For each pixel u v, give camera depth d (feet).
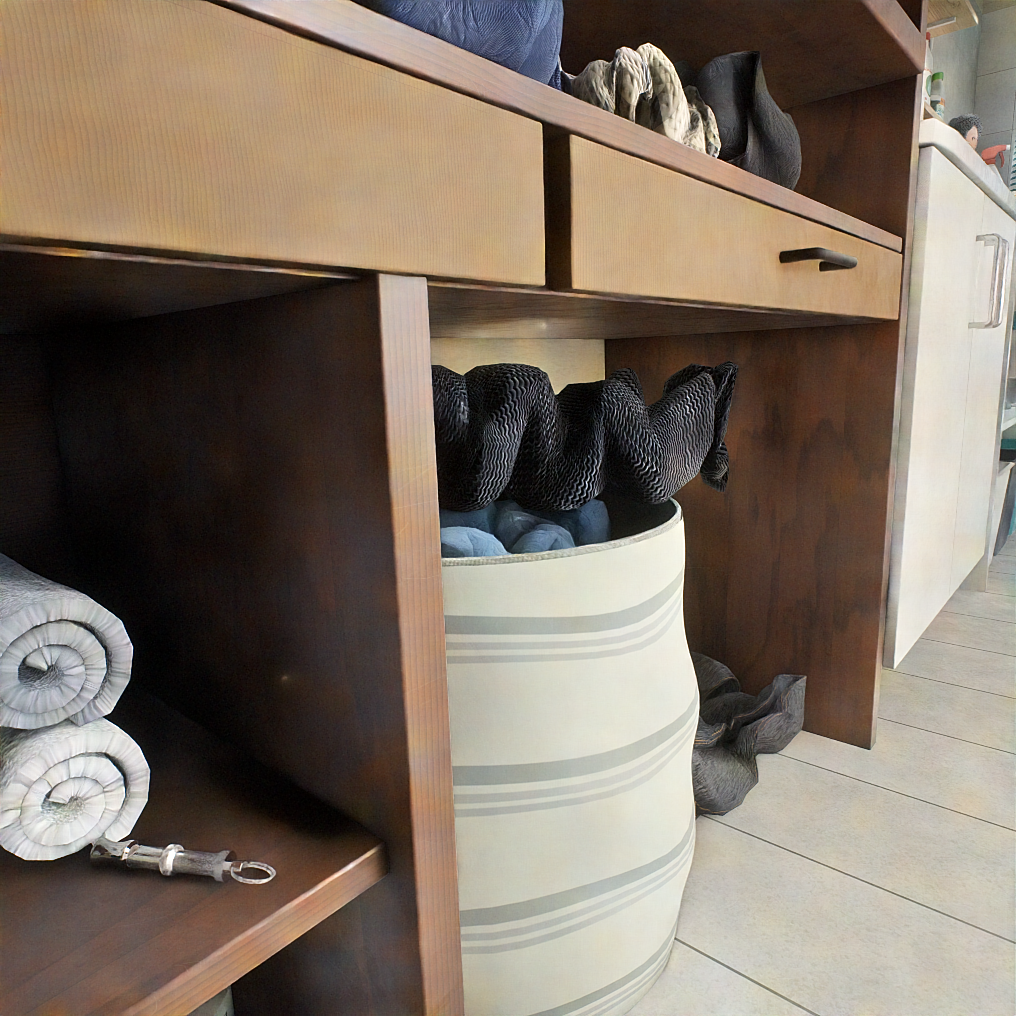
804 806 2.981
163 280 0.955
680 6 2.206
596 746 1.743
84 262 0.788
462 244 1.085
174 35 0.747
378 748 1.196
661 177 1.490
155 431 1.560
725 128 2.055
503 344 3.361
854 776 3.180
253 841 1.232
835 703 3.448
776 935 2.321
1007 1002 2.054
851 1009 2.050
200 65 0.770
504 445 1.903
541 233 1.220
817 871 2.602
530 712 1.679
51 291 1.029
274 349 1.203
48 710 1.127
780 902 2.461
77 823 1.176
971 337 4.085
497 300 1.411
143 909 1.083
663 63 1.728
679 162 1.551
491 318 1.929
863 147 2.985
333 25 0.892
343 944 1.386
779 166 2.186
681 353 3.672
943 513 3.987
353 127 0.920
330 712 1.277
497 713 1.668
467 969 1.752
